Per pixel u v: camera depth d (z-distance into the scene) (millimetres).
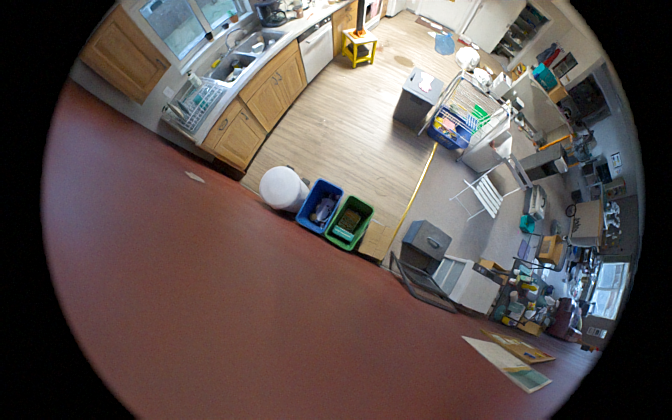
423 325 527
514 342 540
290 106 2050
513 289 1052
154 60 470
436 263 1772
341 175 1931
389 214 1878
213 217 483
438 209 1887
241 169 1791
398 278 1548
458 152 1984
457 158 1973
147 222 207
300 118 2025
